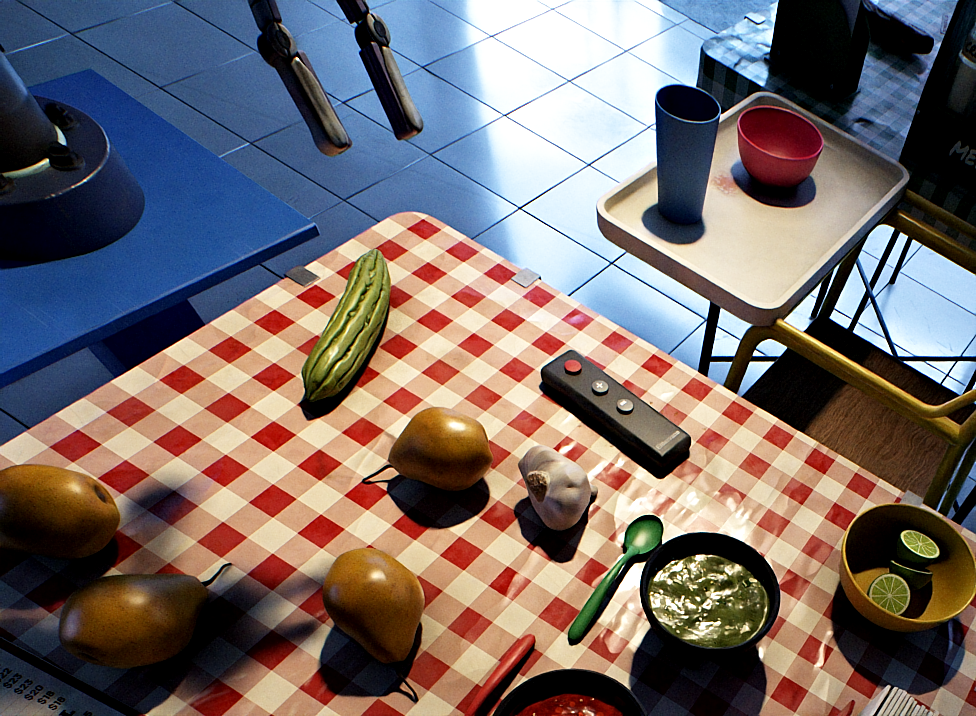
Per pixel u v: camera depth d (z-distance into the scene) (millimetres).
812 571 548
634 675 481
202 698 419
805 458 599
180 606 403
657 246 626
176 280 561
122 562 446
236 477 487
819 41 832
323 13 1980
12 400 1281
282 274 1536
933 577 552
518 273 627
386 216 1677
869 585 519
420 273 605
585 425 568
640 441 550
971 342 1906
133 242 569
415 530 496
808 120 777
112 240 563
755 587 473
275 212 614
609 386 567
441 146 1828
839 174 762
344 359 519
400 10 2061
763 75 862
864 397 880
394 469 515
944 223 772
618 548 523
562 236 1768
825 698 502
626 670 481
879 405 879
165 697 416
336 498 495
